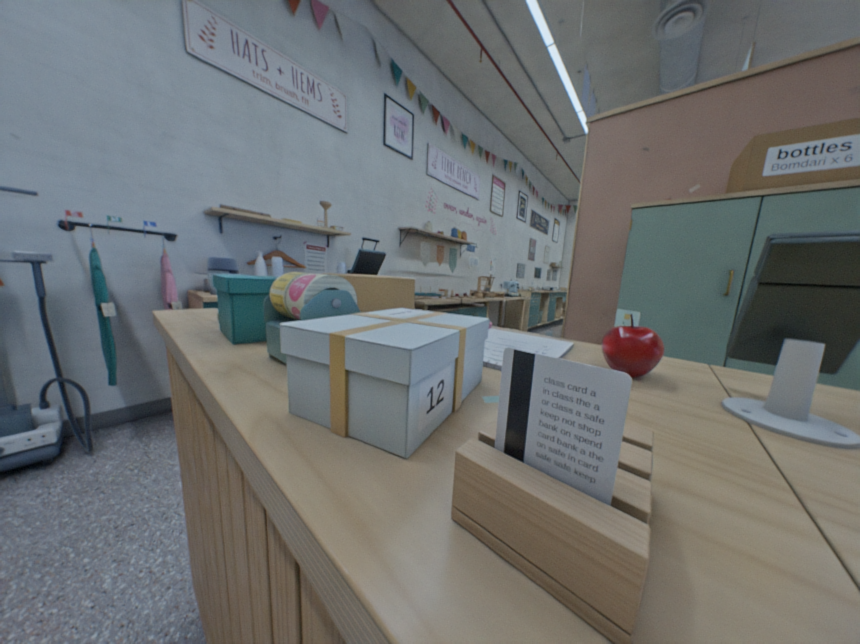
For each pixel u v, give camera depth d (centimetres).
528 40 287.5
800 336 27.4
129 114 154.6
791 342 25.8
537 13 225.1
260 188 208.1
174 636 73.7
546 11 255.9
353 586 10.7
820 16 245.8
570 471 11.6
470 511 12.9
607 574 9.2
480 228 458.0
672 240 124.6
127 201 158.4
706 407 29.2
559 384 11.5
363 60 257.8
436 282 387.6
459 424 22.8
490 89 364.4
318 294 30.3
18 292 135.4
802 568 12.3
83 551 93.6
